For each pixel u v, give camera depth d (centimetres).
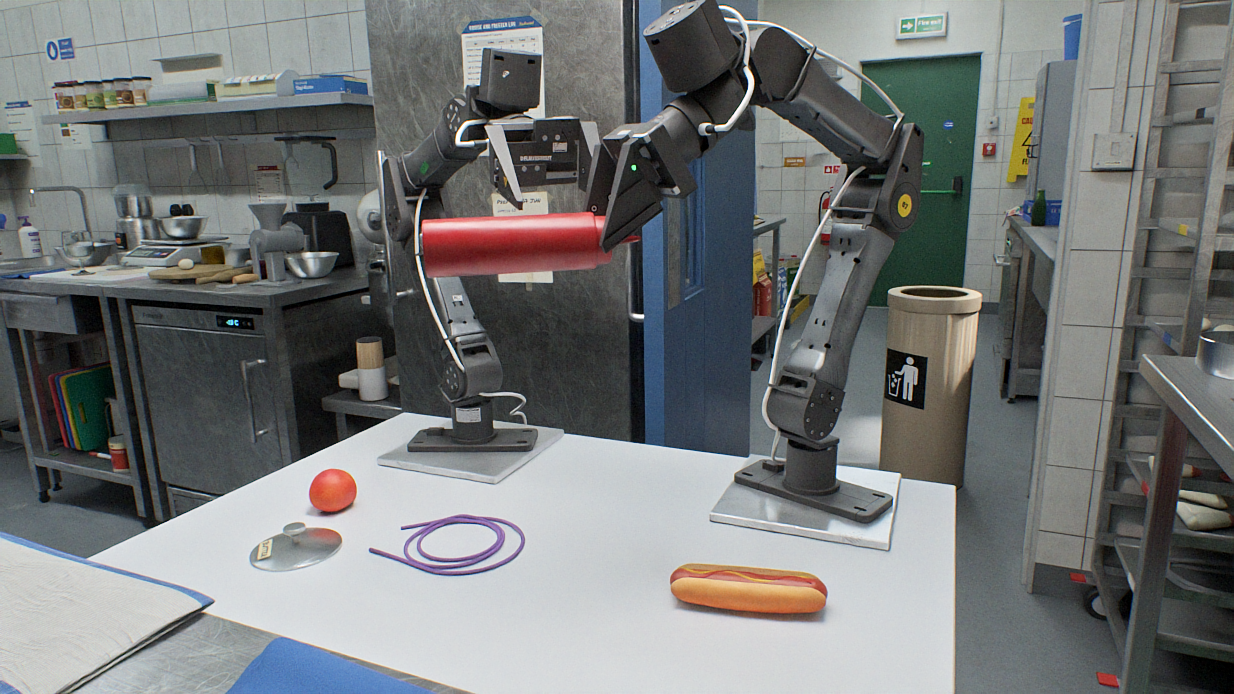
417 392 203.4
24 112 356.5
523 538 86.8
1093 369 202.6
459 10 173.6
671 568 80.5
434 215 116.1
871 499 90.7
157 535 90.6
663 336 155.2
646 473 105.4
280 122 295.9
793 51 77.9
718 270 193.5
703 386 187.1
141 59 318.5
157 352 251.6
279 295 224.0
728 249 202.0
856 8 605.6
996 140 586.7
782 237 668.6
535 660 66.0
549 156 85.4
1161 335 173.2
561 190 173.2
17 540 68.8
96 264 302.1
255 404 238.1
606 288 174.1
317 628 71.4
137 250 295.4
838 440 92.3
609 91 163.5
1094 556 207.6
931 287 297.2
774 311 486.1
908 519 90.1
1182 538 154.1
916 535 86.3
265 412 237.1
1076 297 200.5
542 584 78.0
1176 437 128.0
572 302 178.5
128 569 82.9
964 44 581.3
